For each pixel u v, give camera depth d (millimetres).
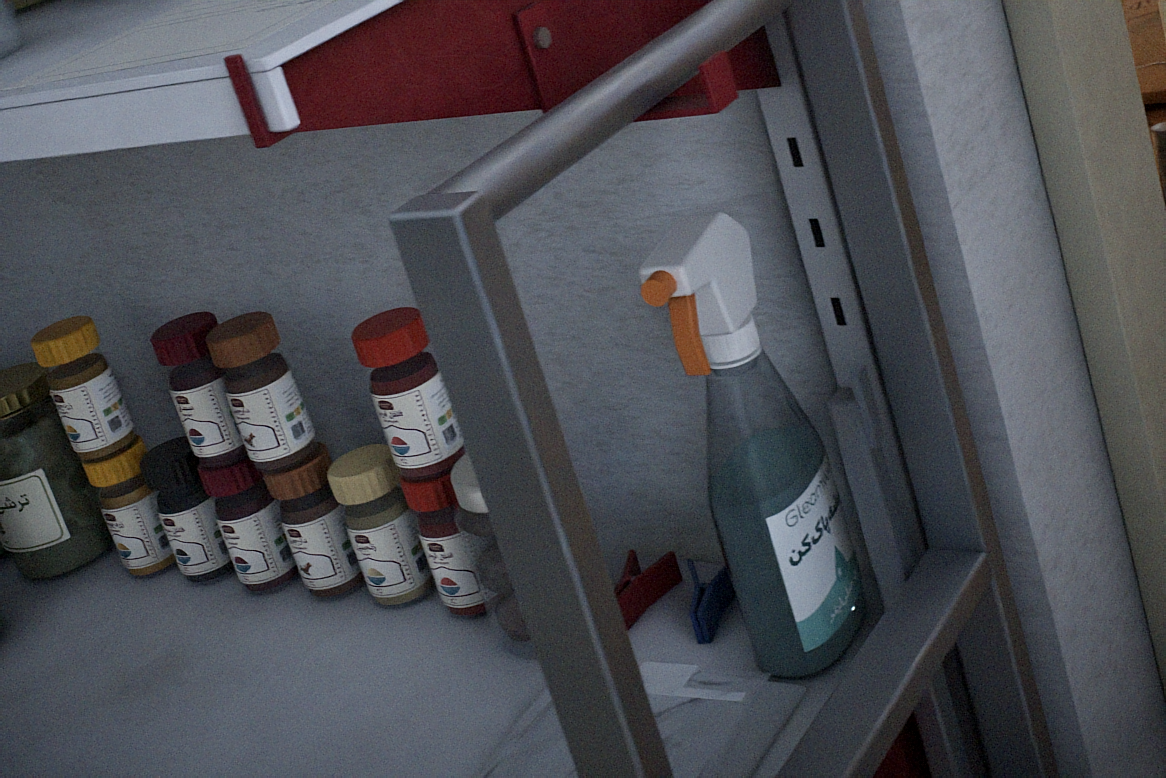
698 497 1141
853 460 931
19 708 1213
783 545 950
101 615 1313
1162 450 1107
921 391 925
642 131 1051
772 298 1045
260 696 1133
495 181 656
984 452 1003
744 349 950
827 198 972
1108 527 1103
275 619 1226
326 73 676
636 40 850
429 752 1017
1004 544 1020
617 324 1122
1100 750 1063
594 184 1087
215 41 703
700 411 1111
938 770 983
